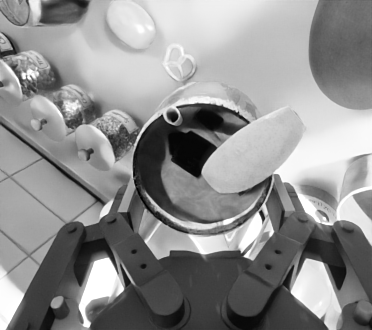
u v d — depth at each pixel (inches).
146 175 6.66
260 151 5.03
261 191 6.42
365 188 11.32
